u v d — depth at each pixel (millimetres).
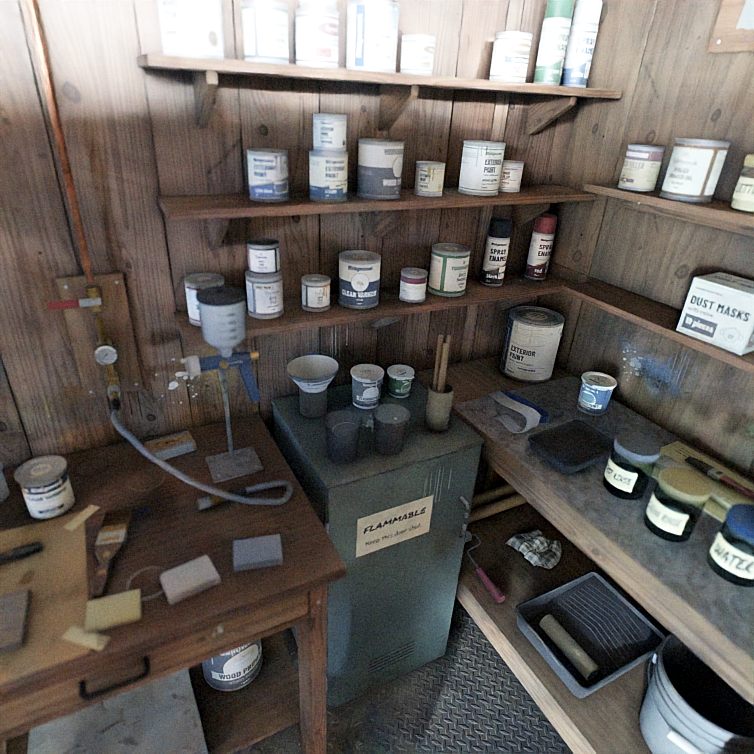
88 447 1321
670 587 971
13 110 971
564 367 1768
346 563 1332
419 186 1315
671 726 1181
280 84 1157
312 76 1022
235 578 990
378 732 1568
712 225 1243
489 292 1521
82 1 948
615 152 1457
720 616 920
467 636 1864
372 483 1246
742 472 1303
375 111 1279
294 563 1028
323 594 1078
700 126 1246
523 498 1999
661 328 1266
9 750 1301
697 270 1313
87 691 901
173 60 909
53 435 1268
